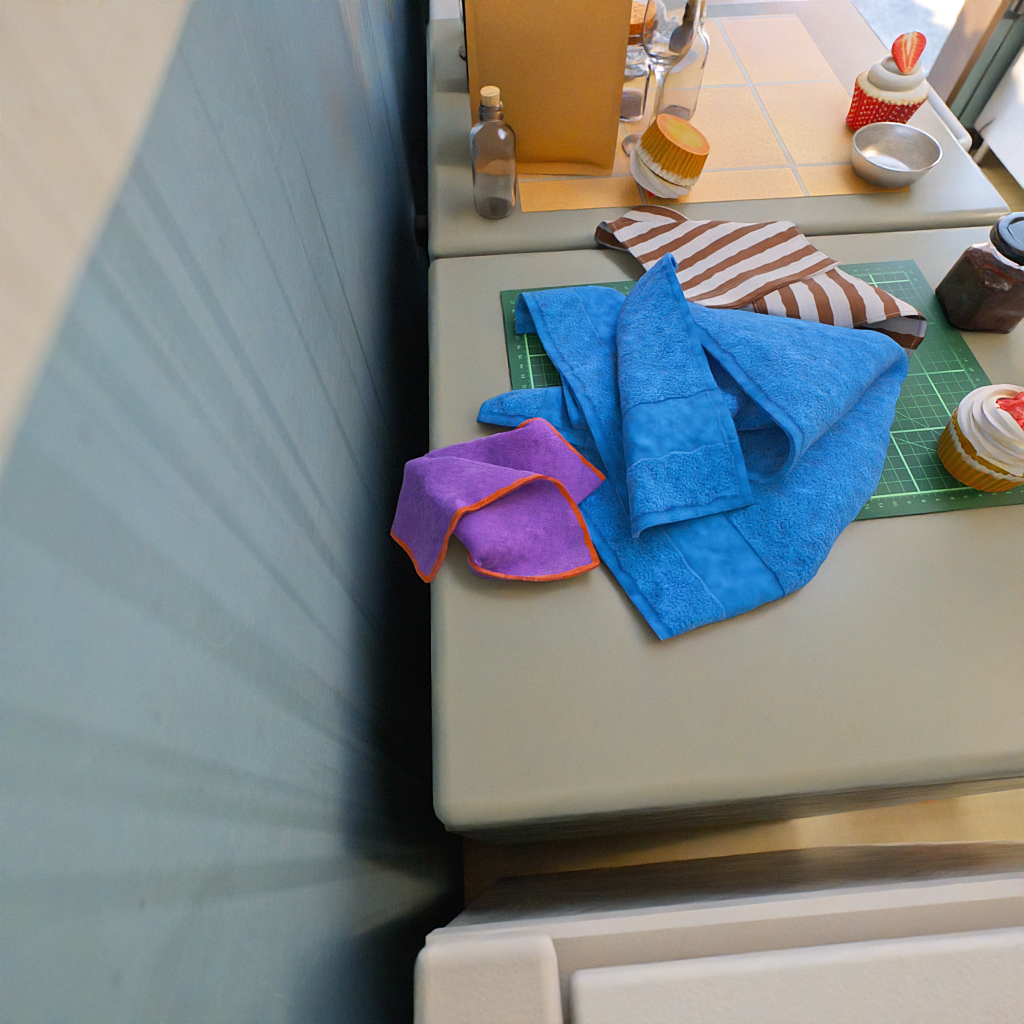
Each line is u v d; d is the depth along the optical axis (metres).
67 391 0.157
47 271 0.153
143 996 0.170
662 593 0.368
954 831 1.081
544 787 0.323
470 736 0.336
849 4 0.763
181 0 0.237
